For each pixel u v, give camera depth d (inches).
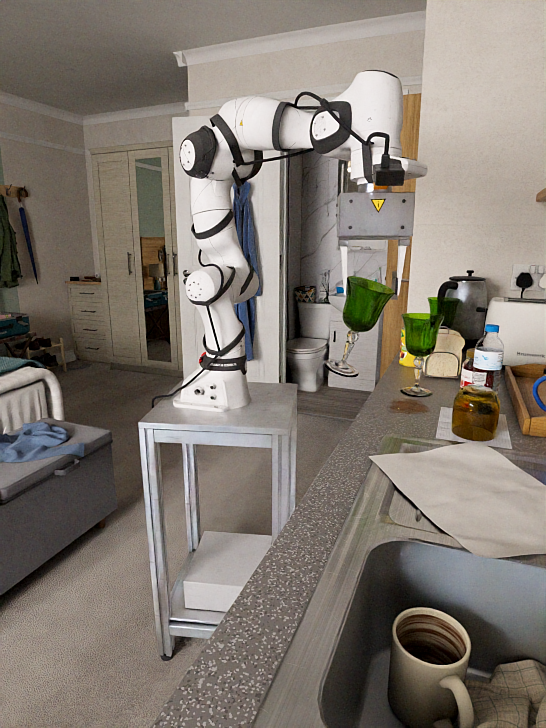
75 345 194.65
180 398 53.21
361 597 19.51
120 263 168.61
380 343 158.18
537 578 19.62
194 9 98.98
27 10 97.53
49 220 178.69
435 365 47.09
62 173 181.87
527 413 33.91
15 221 164.99
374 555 21.14
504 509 23.98
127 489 94.64
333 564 19.68
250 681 14.46
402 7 97.55
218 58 120.64
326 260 163.95
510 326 48.04
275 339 131.39
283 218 126.02
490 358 36.77
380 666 21.59
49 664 54.49
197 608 55.73
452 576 21.03
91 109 175.15
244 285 49.86
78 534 73.96
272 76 116.84
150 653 56.37
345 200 31.89
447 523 22.83
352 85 31.20
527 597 19.90
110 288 173.04
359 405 143.79
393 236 32.89
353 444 31.82
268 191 121.46
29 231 170.90
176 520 84.17
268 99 38.46
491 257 62.94
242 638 16.10
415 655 20.78
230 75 120.79
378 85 29.73
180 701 13.78
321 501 24.82
